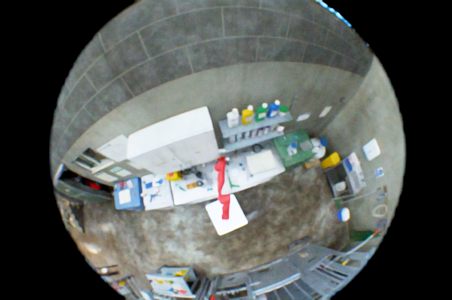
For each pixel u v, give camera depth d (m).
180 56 0.576
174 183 1.791
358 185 1.639
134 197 1.703
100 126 0.715
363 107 1.258
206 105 1.039
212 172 1.838
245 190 2.580
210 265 1.953
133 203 1.662
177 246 2.127
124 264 1.712
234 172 1.740
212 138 1.072
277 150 2.013
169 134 0.955
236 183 1.762
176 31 0.418
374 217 1.043
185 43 0.508
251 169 1.816
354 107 1.487
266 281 1.260
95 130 0.710
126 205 1.643
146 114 0.877
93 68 0.307
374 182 1.228
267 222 2.289
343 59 0.697
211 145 1.178
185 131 0.956
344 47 0.533
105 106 0.602
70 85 0.209
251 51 0.663
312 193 2.438
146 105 0.802
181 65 0.635
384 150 0.933
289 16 0.391
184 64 0.636
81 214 2.134
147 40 0.392
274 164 1.827
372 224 1.040
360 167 1.635
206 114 1.010
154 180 1.795
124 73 0.497
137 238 2.137
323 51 0.654
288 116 1.279
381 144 1.000
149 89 0.694
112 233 2.095
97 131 0.733
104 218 2.252
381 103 0.764
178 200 1.691
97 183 2.286
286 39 0.581
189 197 1.706
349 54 0.599
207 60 0.661
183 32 0.439
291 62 0.789
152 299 0.352
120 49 0.343
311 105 1.474
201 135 0.981
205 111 1.024
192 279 1.613
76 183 1.327
